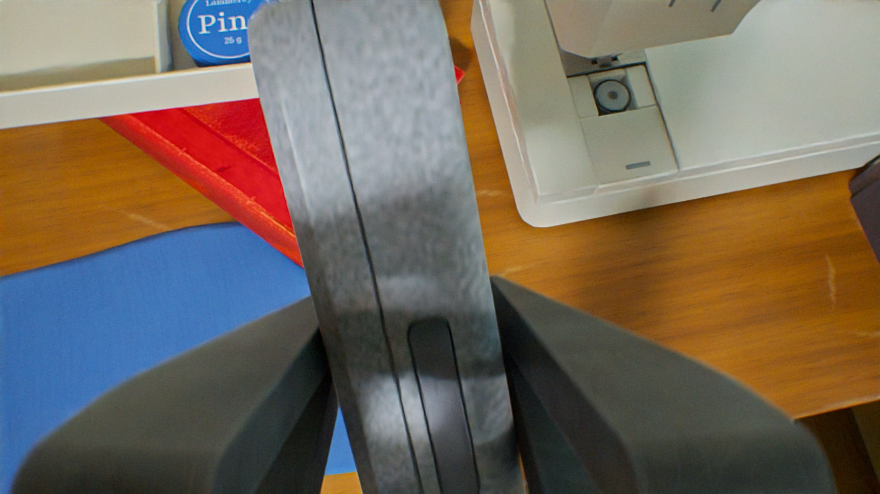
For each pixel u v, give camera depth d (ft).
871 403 3.759
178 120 1.615
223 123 1.618
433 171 0.338
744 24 1.599
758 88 1.553
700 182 1.596
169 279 1.628
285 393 0.312
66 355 1.570
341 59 0.318
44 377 1.554
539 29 1.573
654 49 1.571
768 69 1.568
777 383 1.618
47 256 1.634
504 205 1.715
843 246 1.720
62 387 1.550
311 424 0.390
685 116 1.526
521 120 1.508
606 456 0.261
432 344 0.365
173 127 1.610
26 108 1.366
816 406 1.607
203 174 1.582
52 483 0.229
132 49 1.471
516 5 1.589
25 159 1.699
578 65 1.551
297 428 0.388
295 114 0.322
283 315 0.387
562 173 1.477
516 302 0.408
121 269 1.629
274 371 0.310
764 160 1.545
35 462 0.234
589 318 0.374
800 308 1.671
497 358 0.378
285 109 0.321
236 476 0.253
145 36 1.481
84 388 1.551
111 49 1.469
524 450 0.399
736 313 1.661
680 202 1.736
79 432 0.250
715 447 0.239
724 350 1.635
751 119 1.531
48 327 1.585
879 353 1.648
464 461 0.389
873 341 1.655
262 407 0.280
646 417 0.260
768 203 1.745
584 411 0.283
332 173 0.332
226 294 1.624
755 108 1.539
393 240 0.346
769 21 1.604
